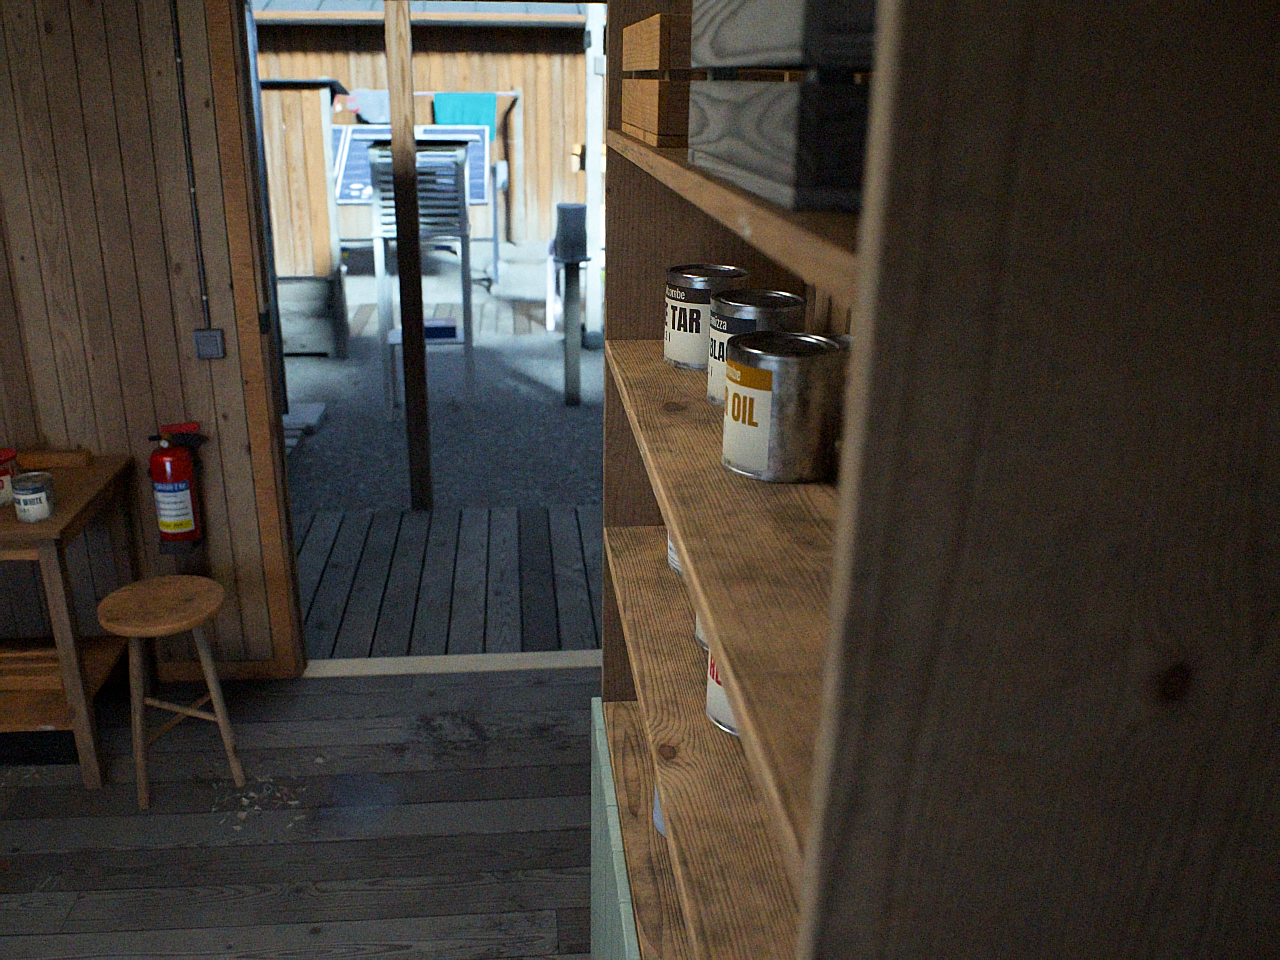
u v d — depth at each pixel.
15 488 2.573
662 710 1.219
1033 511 0.451
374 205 5.516
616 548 1.636
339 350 7.183
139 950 2.317
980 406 0.432
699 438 1.177
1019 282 0.415
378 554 4.290
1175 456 0.449
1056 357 0.428
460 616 3.811
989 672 0.477
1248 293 0.427
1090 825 0.514
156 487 3.023
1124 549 0.462
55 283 2.912
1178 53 0.391
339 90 6.881
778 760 0.622
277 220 6.860
